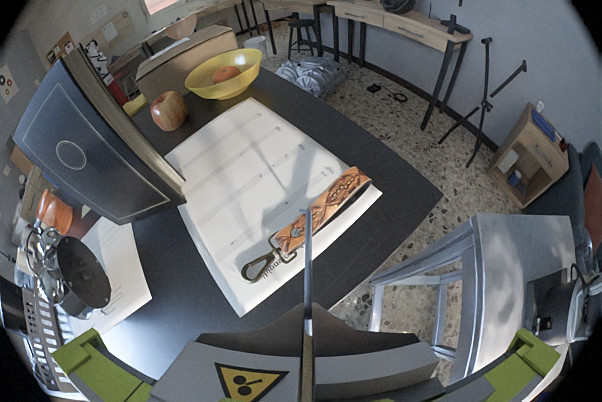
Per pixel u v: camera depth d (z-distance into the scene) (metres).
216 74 0.351
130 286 0.194
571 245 0.106
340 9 1.111
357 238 0.206
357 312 0.771
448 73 1.115
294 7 1.349
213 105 0.373
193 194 0.261
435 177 1.068
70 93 0.079
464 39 0.686
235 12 2.648
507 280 0.142
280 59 2.087
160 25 2.040
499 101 0.856
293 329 0.069
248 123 0.320
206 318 0.174
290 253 0.199
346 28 1.625
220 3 2.077
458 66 0.961
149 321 0.170
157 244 0.226
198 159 0.296
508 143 0.788
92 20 1.107
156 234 0.234
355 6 0.975
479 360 0.101
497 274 0.151
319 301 0.177
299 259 0.200
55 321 0.129
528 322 0.092
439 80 0.914
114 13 1.327
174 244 0.224
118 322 0.163
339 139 0.280
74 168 0.132
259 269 0.197
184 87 0.411
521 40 0.434
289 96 0.350
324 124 0.300
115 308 0.175
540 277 0.119
